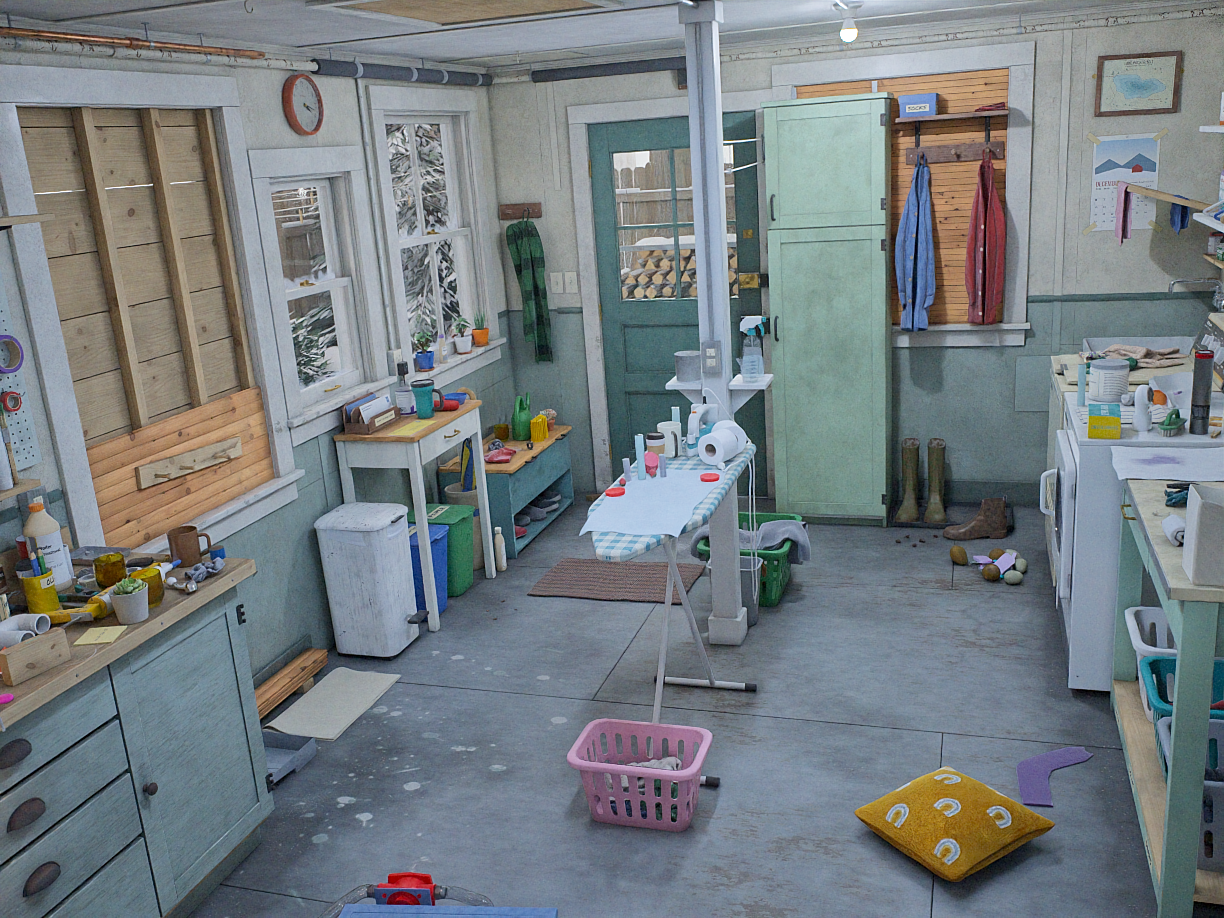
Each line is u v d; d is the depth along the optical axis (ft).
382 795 11.522
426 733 12.704
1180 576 8.220
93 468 11.005
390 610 14.432
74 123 10.925
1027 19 16.689
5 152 9.859
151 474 11.692
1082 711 12.154
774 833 10.423
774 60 17.978
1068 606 12.713
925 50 17.254
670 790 10.367
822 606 15.327
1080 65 16.661
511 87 19.443
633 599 15.949
